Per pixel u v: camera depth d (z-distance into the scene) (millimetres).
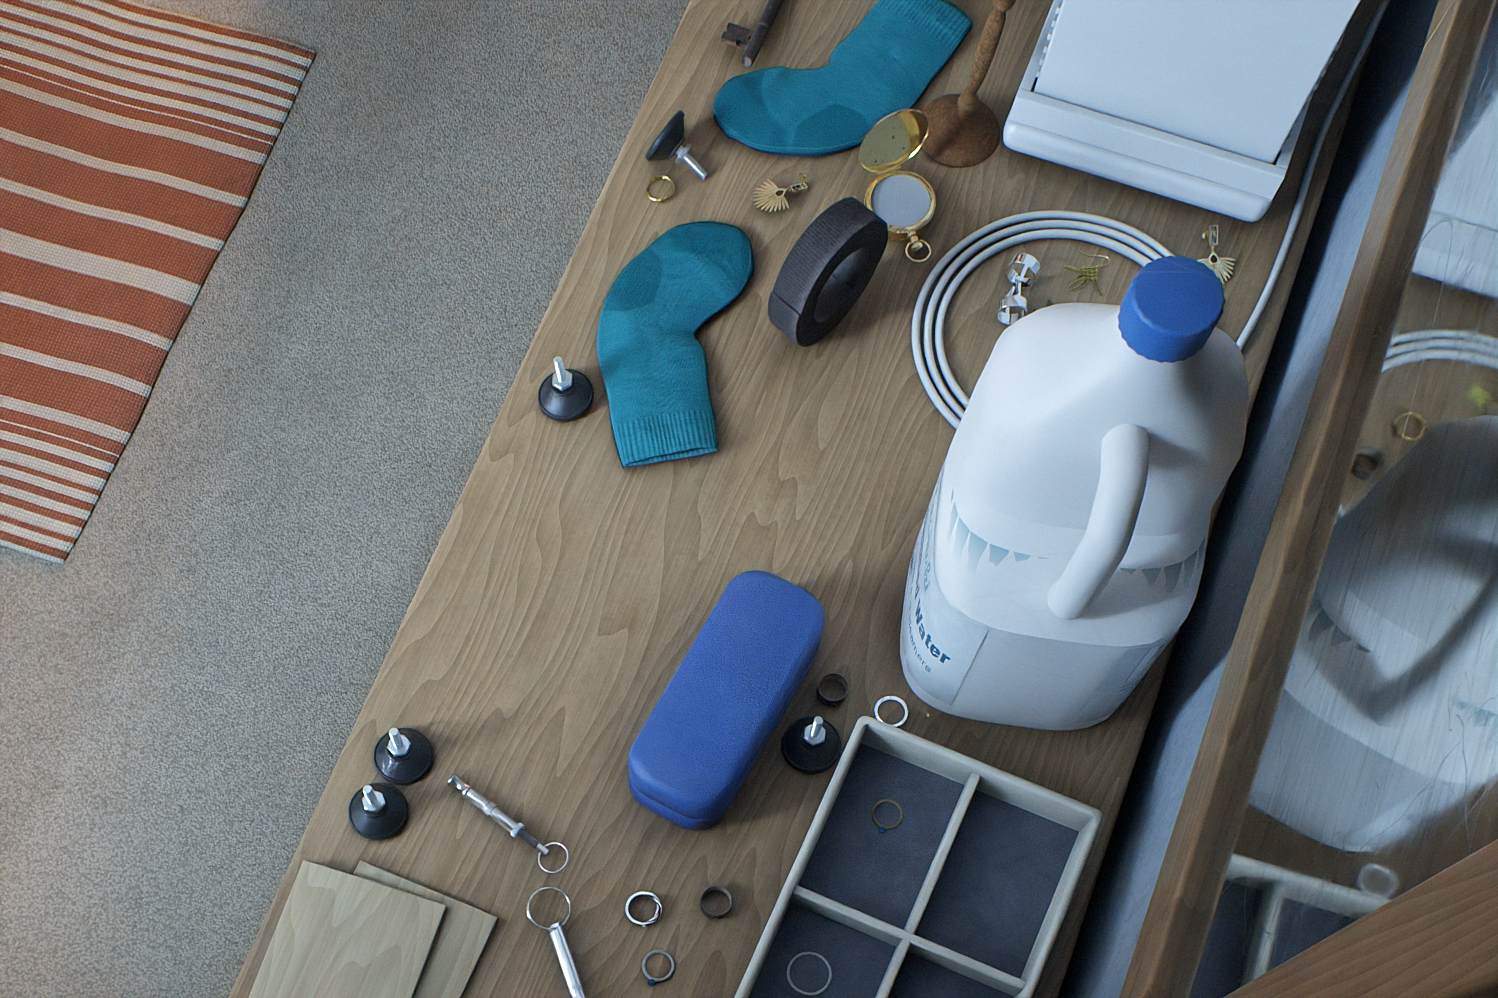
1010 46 1059
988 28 949
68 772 1839
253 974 904
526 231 2016
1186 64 932
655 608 958
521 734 939
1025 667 853
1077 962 962
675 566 965
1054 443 741
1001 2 926
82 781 1835
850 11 1068
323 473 1933
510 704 944
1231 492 1042
